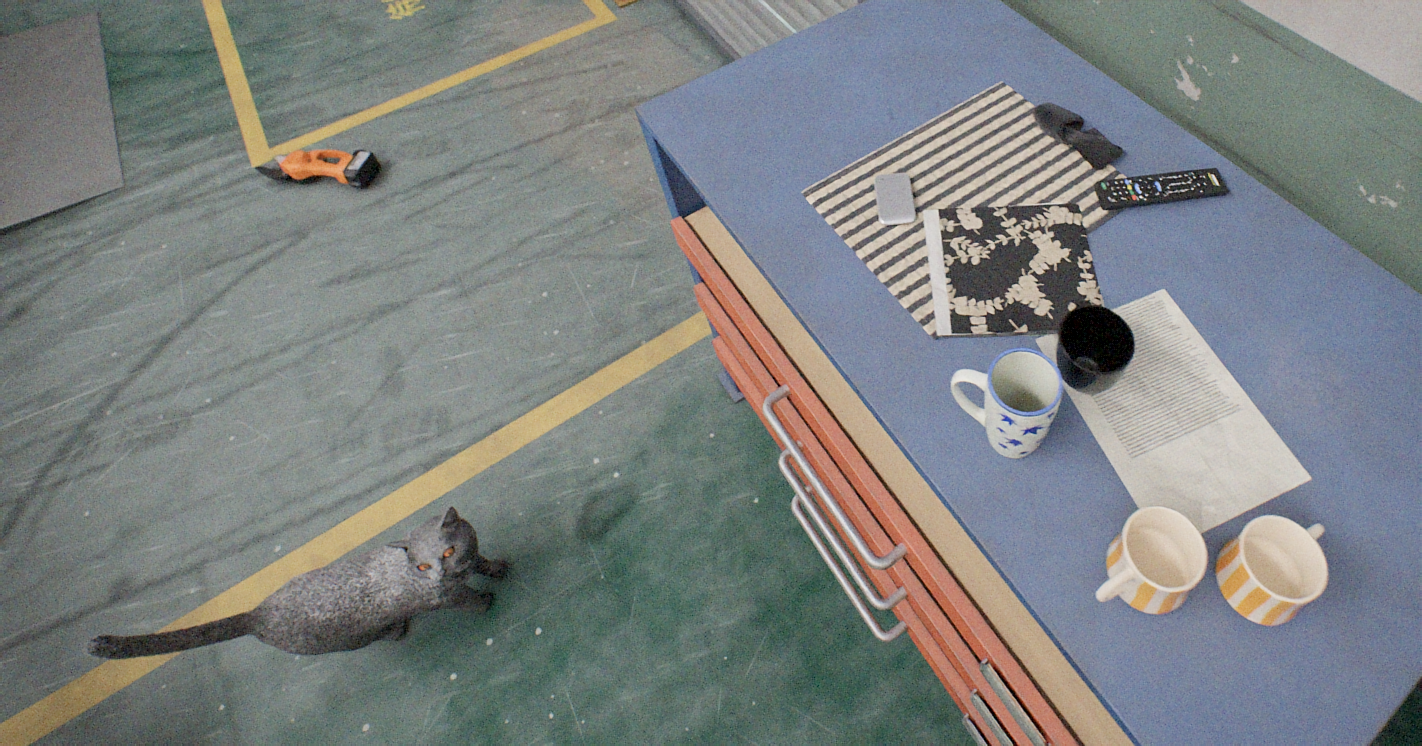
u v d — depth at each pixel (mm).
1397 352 1073
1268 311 1117
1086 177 1279
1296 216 1228
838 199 1253
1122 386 1043
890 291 1141
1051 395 933
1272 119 1287
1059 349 987
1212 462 975
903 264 1170
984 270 1156
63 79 2963
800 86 1435
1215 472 967
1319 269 1163
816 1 2231
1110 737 997
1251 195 1256
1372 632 853
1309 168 1274
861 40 1520
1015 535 921
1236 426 1005
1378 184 1188
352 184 2576
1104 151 1282
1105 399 1031
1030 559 904
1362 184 1210
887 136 1350
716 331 1889
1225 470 969
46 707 1659
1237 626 858
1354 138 1185
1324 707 809
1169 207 1242
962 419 1015
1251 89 1293
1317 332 1094
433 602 1599
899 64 1472
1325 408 1021
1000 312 1113
